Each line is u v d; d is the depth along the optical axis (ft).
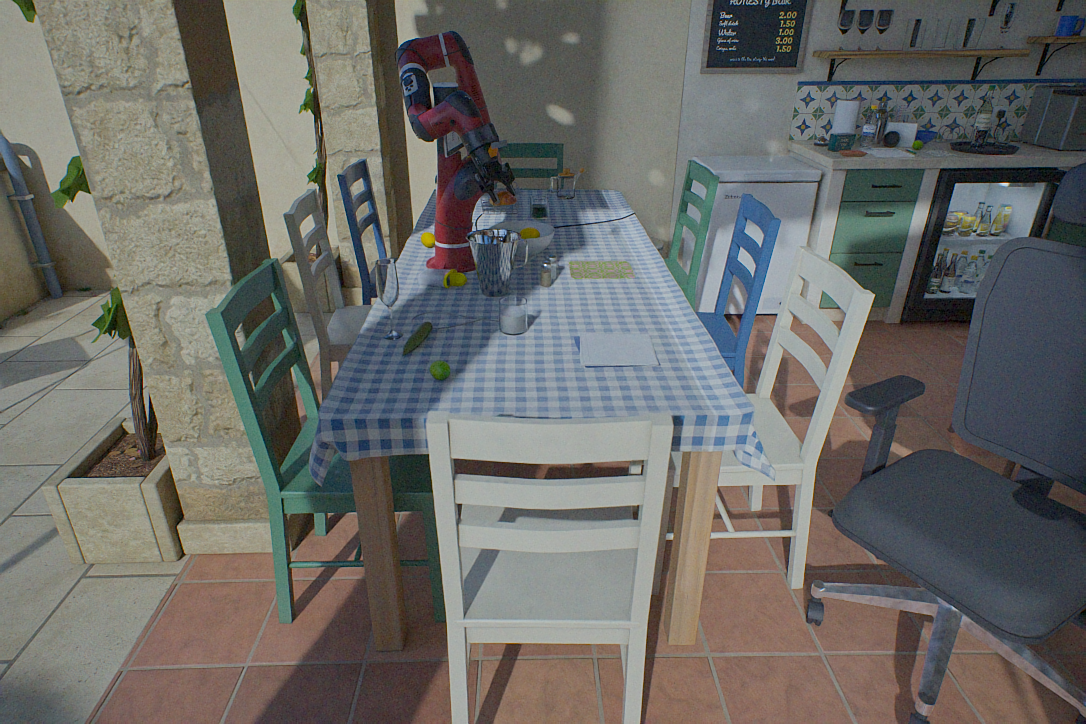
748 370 11.139
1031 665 5.517
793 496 8.157
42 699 5.710
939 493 5.633
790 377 10.924
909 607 6.054
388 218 12.898
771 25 12.424
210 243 5.808
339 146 12.240
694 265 10.257
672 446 5.069
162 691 5.763
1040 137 12.461
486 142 6.781
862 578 6.957
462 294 7.237
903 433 9.437
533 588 4.771
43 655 6.098
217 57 5.729
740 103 13.037
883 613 6.550
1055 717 5.606
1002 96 13.093
